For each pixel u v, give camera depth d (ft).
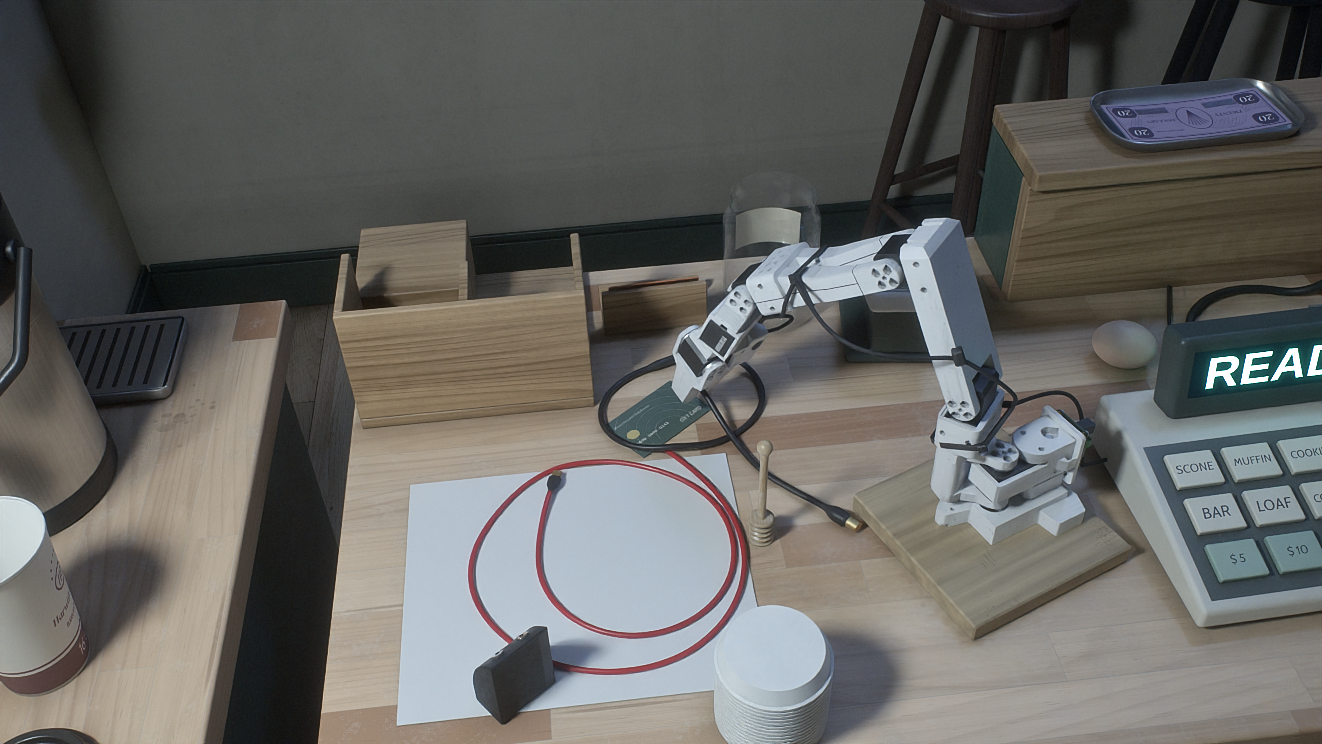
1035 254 3.872
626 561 3.248
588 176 8.565
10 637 2.820
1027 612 3.092
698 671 2.989
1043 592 3.068
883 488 3.337
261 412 3.725
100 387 3.766
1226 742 2.822
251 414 3.719
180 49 7.643
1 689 3.021
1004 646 3.019
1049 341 3.850
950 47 8.207
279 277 8.782
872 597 3.141
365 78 7.903
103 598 3.219
